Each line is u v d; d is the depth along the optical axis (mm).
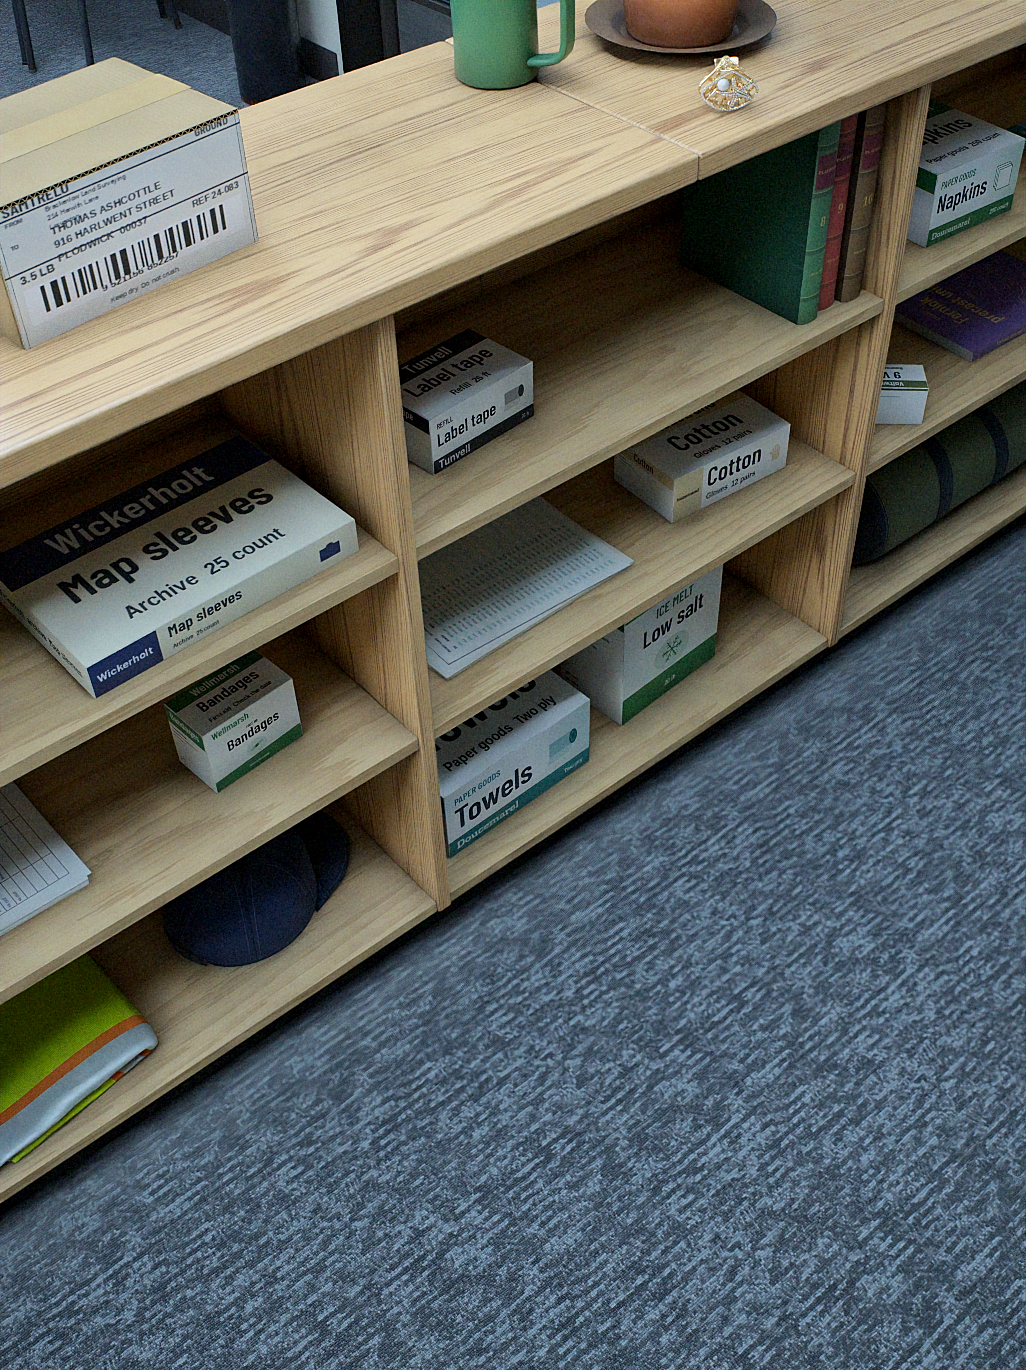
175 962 1769
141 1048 1648
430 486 1503
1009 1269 1565
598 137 1397
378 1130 1710
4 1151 1572
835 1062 1755
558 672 2107
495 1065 1767
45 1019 1675
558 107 1449
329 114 1455
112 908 1455
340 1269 1591
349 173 1357
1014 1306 1536
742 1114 1710
